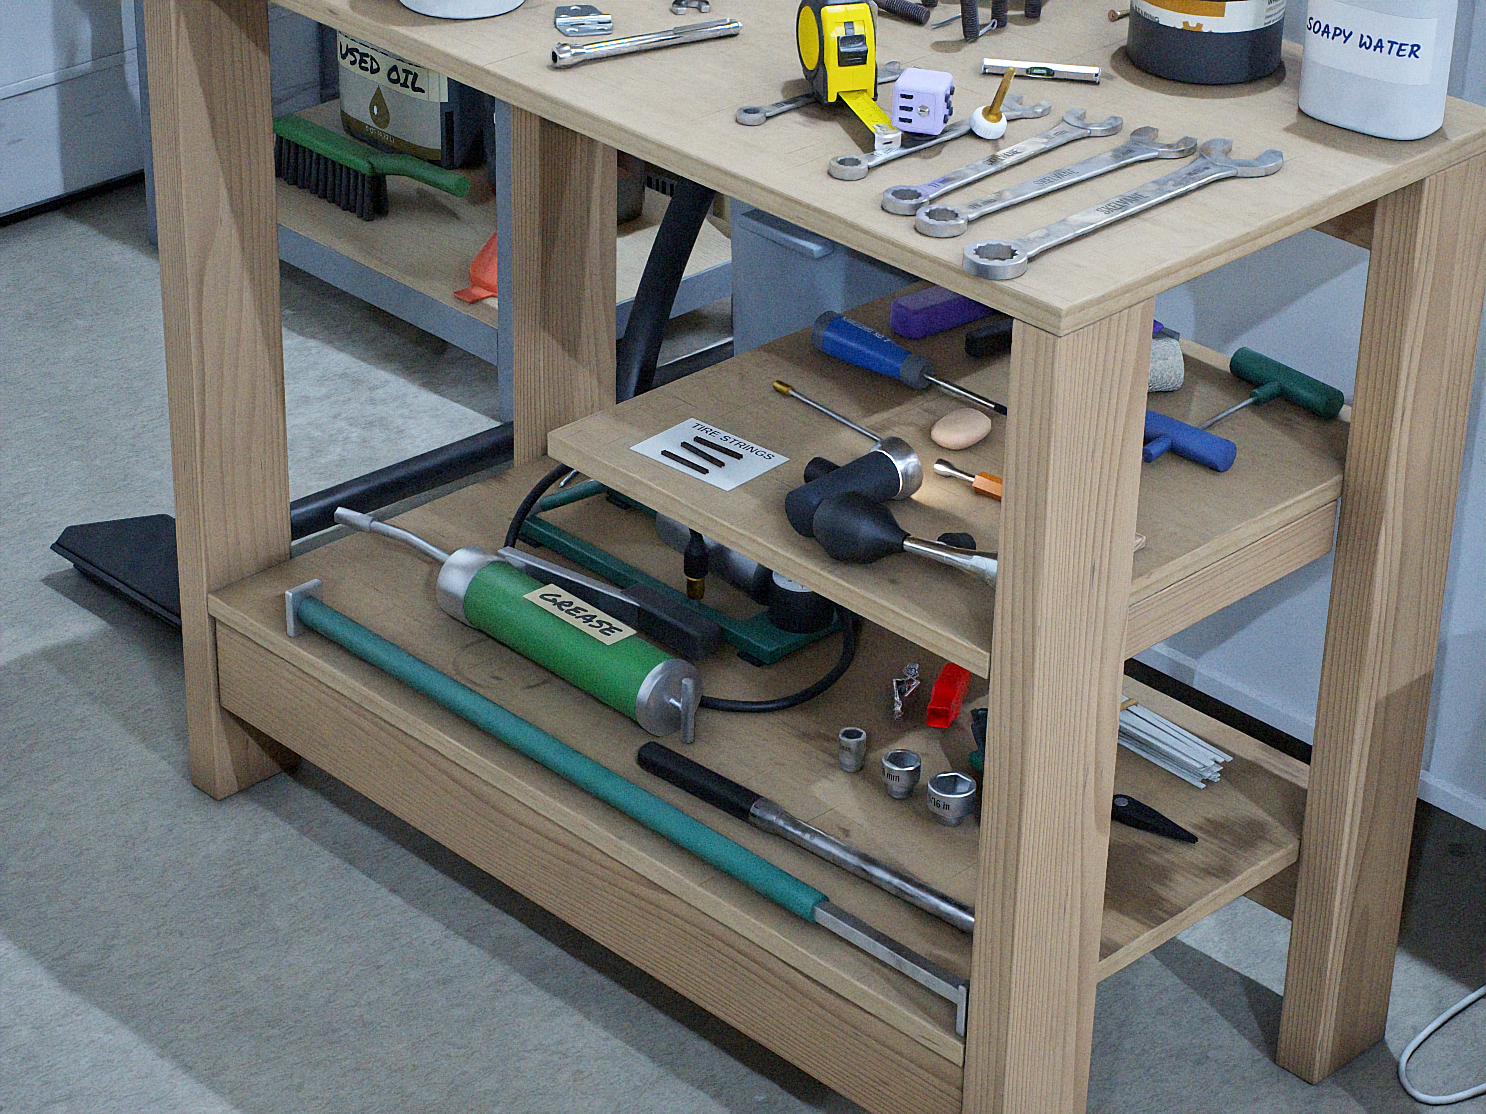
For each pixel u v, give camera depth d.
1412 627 2.520
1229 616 2.917
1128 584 2.239
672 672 2.679
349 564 2.923
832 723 2.724
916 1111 2.441
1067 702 2.239
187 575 2.889
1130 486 2.201
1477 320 2.428
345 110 3.963
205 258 2.748
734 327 3.369
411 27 2.456
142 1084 2.640
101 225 3.996
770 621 2.823
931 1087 2.421
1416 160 2.297
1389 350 2.384
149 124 3.878
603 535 2.976
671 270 3.533
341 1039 2.694
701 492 2.406
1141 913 2.511
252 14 2.694
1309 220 2.233
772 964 2.504
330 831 2.940
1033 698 2.211
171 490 3.452
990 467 2.447
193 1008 2.724
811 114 2.334
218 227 2.746
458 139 3.882
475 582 2.803
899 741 2.703
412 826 2.949
